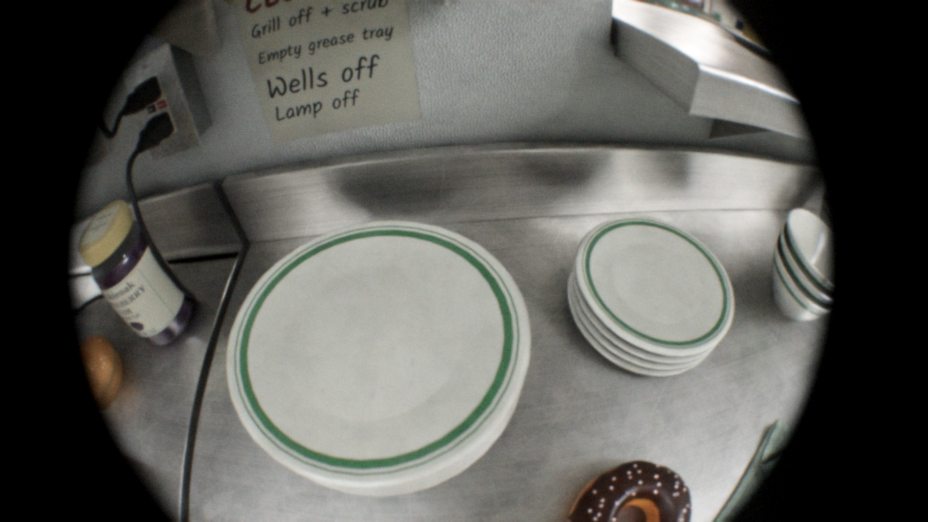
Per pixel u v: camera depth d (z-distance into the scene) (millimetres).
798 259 278
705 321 288
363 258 354
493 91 364
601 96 369
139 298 289
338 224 449
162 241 434
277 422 238
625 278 333
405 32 309
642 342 275
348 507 244
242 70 312
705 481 228
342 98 355
